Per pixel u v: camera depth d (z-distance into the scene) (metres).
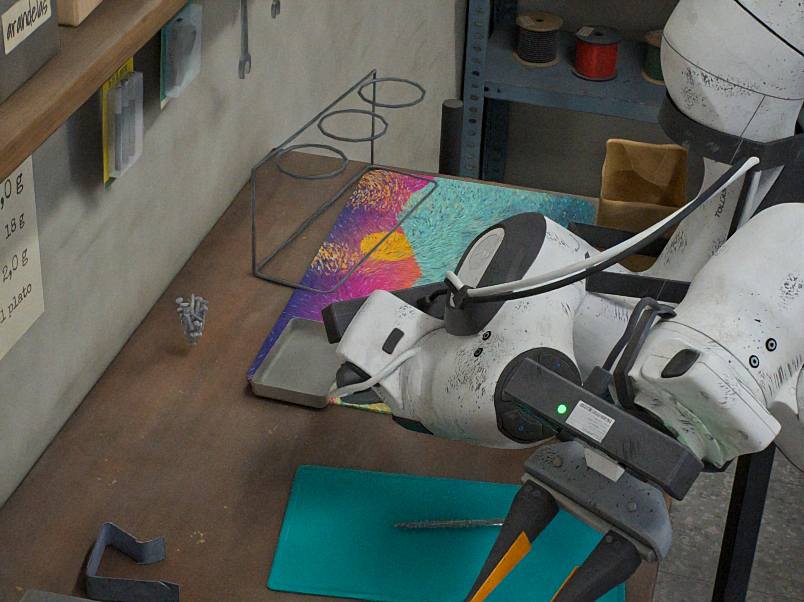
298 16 1.976
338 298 1.662
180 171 1.665
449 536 1.353
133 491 1.392
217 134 1.758
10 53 0.928
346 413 1.499
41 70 0.972
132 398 1.507
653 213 1.448
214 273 1.700
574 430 0.940
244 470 1.422
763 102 1.121
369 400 1.338
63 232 1.406
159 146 1.595
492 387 1.142
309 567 1.315
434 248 1.755
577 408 0.945
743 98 1.118
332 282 1.688
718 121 1.132
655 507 0.952
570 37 3.241
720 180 1.107
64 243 1.412
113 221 1.512
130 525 1.354
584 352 1.216
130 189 1.540
